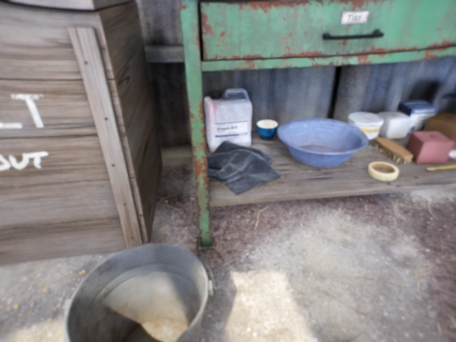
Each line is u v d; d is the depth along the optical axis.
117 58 0.794
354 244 1.116
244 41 0.760
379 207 1.298
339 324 0.858
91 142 0.820
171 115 1.645
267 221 1.221
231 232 1.167
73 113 0.776
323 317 0.874
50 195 0.887
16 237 0.945
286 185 1.086
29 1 0.641
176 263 0.774
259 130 1.388
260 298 0.925
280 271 1.011
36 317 0.898
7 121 0.769
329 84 1.659
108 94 0.745
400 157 1.198
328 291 0.946
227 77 1.579
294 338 0.824
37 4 0.644
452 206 1.307
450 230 1.182
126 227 0.957
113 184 0.873
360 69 1.499
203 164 0.925
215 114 1.209
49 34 0.686
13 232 0.935
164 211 1.283
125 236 0.975
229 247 1.101
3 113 0.759
